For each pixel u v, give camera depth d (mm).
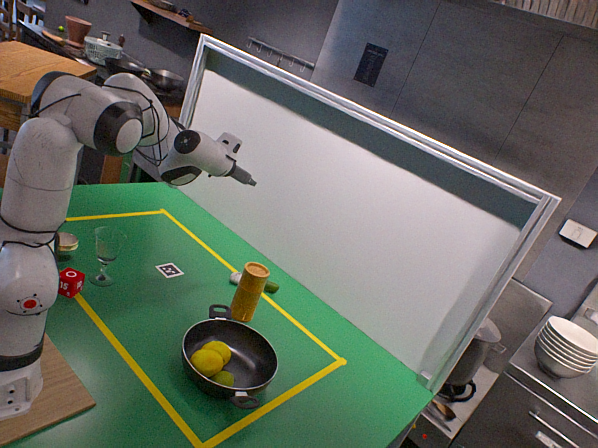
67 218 1763
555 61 1982
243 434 1154
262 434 1174
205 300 1601
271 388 1331
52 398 1046
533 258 2111
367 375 1541
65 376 1110
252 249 2067
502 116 2138
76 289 1381
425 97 2362
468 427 1666
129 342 1298
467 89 2226
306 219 1886
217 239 2036
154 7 3368
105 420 1055
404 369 1647
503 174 1363
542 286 2100
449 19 2249
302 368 1458
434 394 1573
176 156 1175
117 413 1082
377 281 1710
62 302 1348
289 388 1357
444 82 2293
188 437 1091
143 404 1130
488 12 2106
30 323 916
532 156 2074
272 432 1191
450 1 2198
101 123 805
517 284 2146
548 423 1495
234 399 1131
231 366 1351
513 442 1571
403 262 1637
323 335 1660
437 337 1586
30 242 886
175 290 1592
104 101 822
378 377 1552
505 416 1579
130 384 1170
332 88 2714
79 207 1868
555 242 2049
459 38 2227
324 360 1533
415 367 1650
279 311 1699
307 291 1903
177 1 3533
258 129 1998
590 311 1901
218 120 2146
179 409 1154
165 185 2367
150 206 2096
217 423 1156
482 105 2189
